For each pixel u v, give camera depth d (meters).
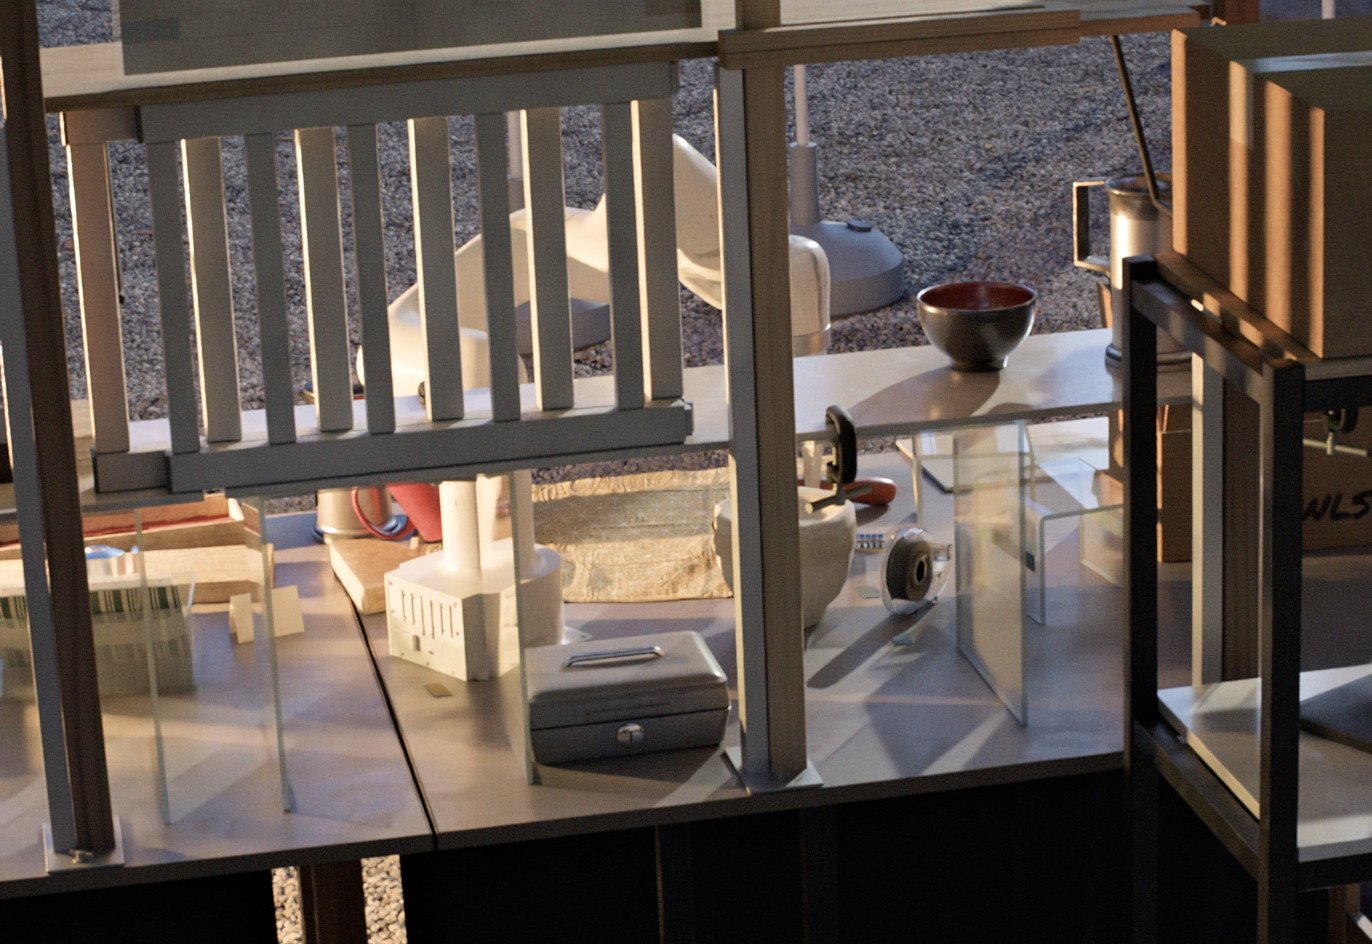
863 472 3.594
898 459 3.631
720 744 2.905
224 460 2.708
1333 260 2.362
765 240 2.705
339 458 2.726
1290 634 2.426
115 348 2.688
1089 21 2.707
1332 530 3.301
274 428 2.711
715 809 2.793
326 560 3.398
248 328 6.815
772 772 2.833
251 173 2.651
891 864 3.685
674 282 2.763
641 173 2.733
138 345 6.736
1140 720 2.755
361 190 2.672
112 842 2.737
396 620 3.122
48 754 2.710
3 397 6.427
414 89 2.656
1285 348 2.413
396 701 3.029
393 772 2.875
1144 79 8.779
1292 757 2.453
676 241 2.755
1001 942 3.728
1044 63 9.031
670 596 3.254
